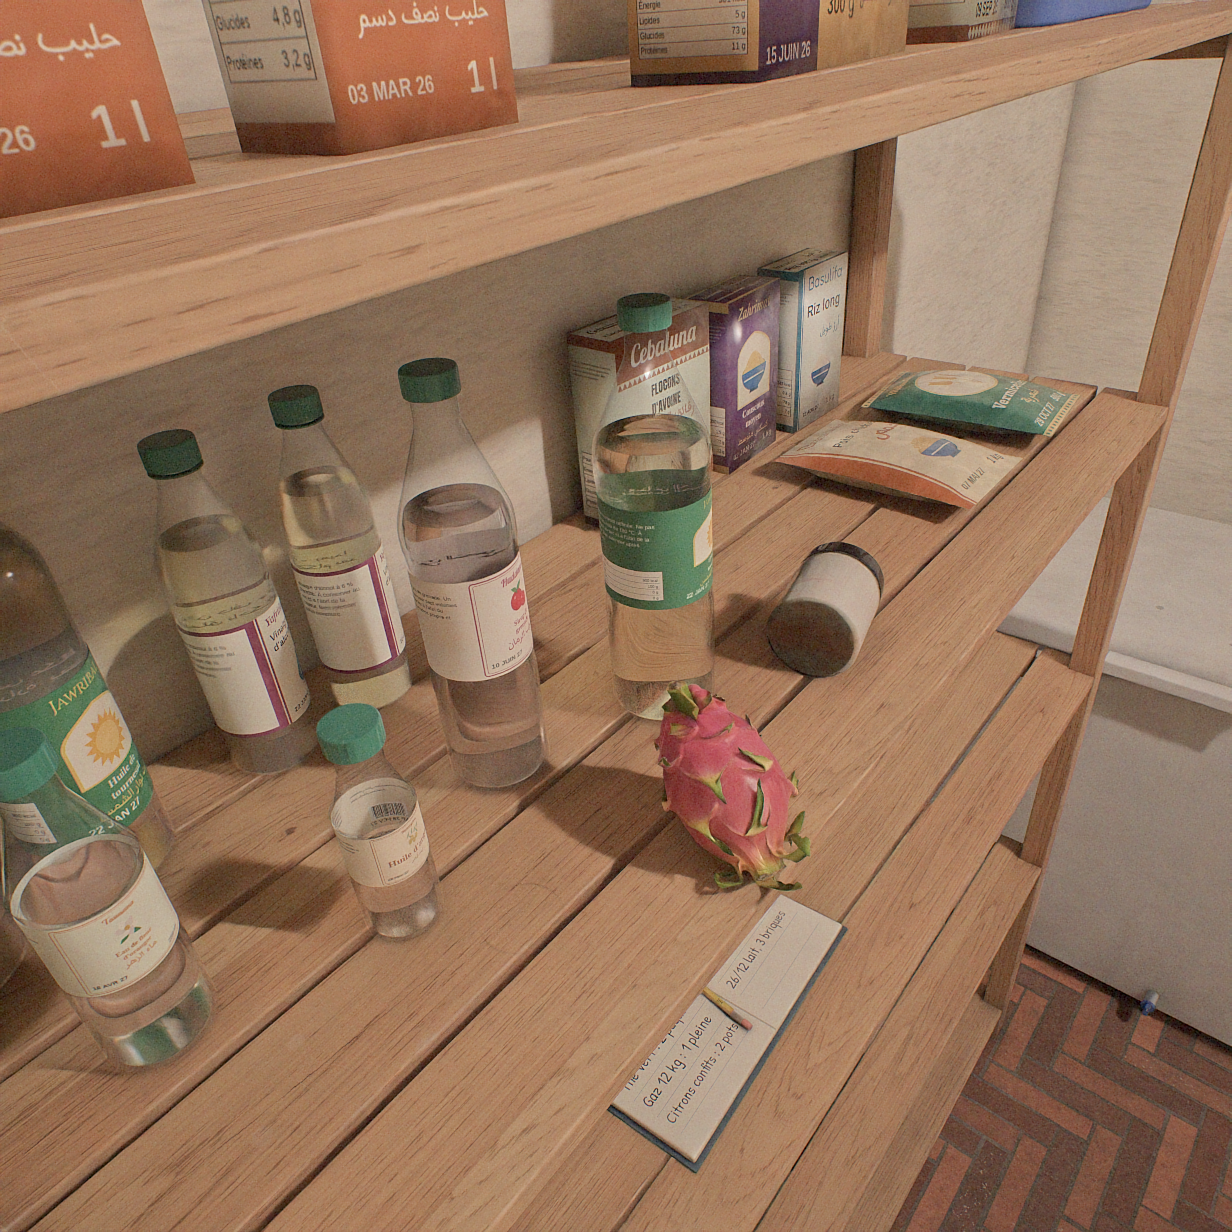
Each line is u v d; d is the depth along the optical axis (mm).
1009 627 1641
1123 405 1123
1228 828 1557
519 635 582
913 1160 1578
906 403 1094
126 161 261
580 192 254
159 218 225
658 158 275
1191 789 1567
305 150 320
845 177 1212
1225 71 932
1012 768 1195
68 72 245
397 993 510
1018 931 1669
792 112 326
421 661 775
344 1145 456
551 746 673
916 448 949
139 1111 464
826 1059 887
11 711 494
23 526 576
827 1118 1244
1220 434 1889
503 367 848
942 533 893
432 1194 421
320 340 695
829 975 963
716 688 717
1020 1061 1810
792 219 1145
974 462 937
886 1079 1282
